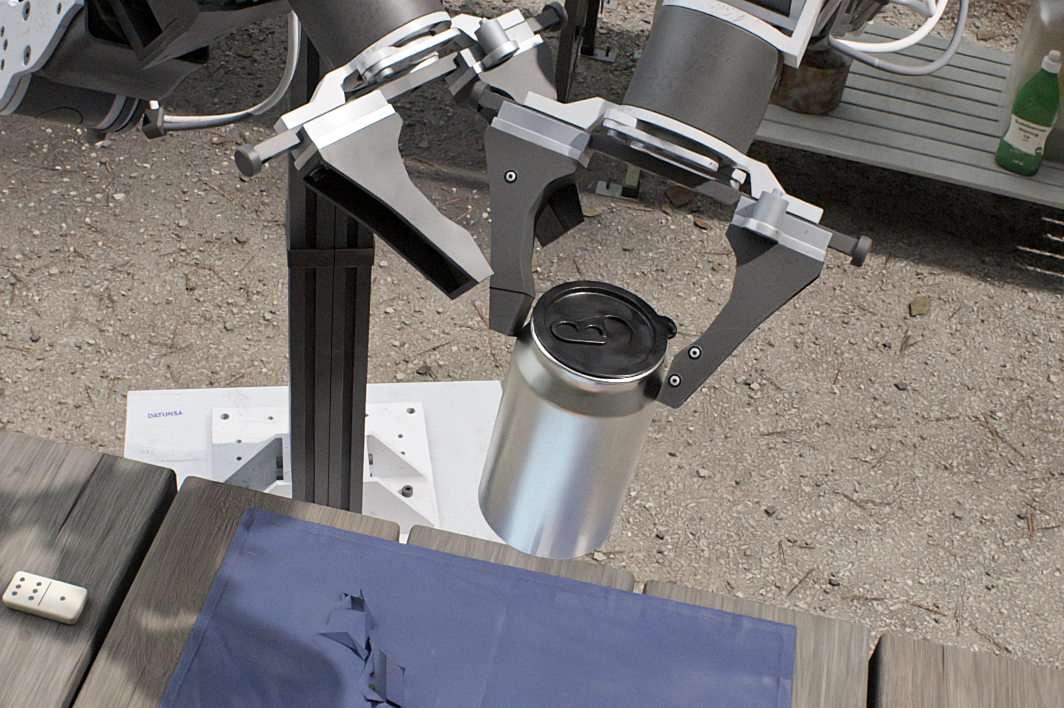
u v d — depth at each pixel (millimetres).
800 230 584
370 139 587
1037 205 2637
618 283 2339
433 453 1363
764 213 574
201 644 848
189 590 876
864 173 2646
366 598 884
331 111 591
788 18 592
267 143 574
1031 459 2139
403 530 1272
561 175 600
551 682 853
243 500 932
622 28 2941
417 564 907
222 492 935
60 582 860
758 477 2057
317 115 587
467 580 902
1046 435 2181
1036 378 2276
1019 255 2514
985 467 2117
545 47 639
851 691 868
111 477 935
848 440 2130
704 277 2372
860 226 2522
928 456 2122
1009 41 3102
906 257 2471
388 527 928
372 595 886
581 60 2831
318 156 577
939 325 2346
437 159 2539
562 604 896
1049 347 2336
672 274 2369
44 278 2220
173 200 2389
